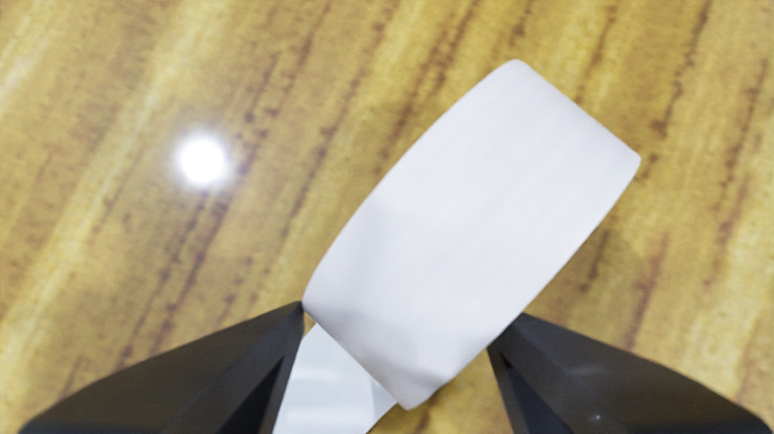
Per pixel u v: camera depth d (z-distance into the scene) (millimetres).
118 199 212
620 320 196
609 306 197
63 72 224
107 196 212
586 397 82
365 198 208
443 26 221
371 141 213
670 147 208
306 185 210
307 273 203
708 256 199
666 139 209
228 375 93
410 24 222
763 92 211
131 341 201
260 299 202
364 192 209
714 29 217
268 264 205
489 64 217
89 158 216
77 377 199
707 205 203
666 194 204
